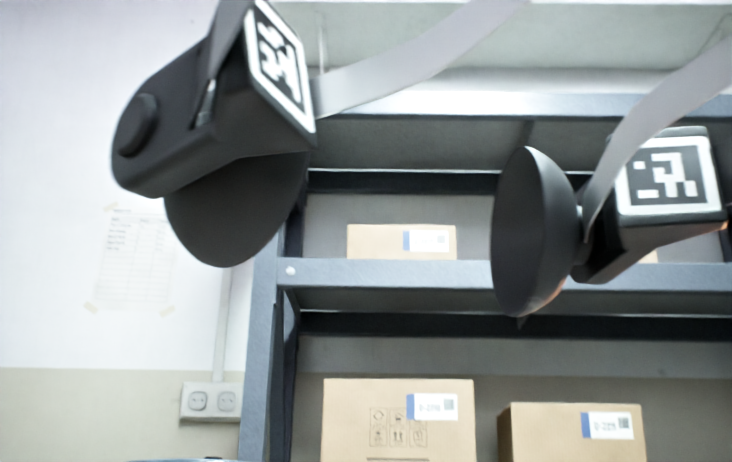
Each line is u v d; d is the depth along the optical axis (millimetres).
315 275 1471
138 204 2024
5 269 1957
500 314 1848
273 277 1466
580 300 1734
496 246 191
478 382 1828
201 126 113
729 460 1751
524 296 177
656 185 142
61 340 1882
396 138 1838
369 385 1475
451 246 1614
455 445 1421
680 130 148
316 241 1976
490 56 2119
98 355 1866
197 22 2253
